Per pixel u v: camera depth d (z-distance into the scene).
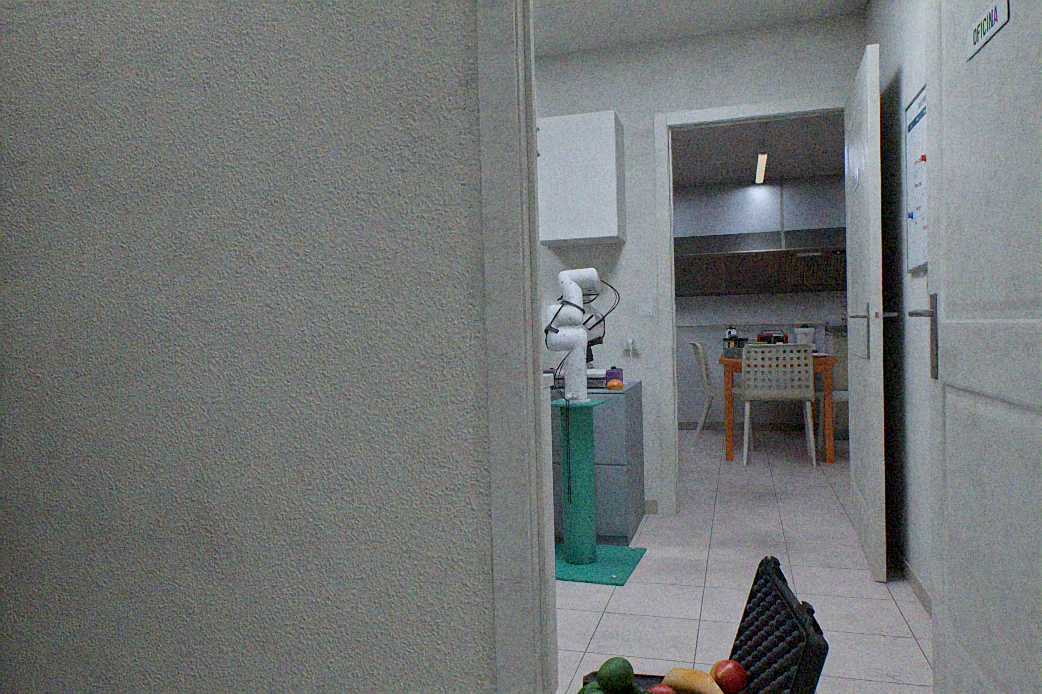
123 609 1.516
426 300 1.300
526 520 1.252
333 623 1.378
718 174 6.184
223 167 1.408
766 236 6.457
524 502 1.252
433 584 1.317
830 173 6.284
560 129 3.747
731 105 3.805
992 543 1.553
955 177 1.737
